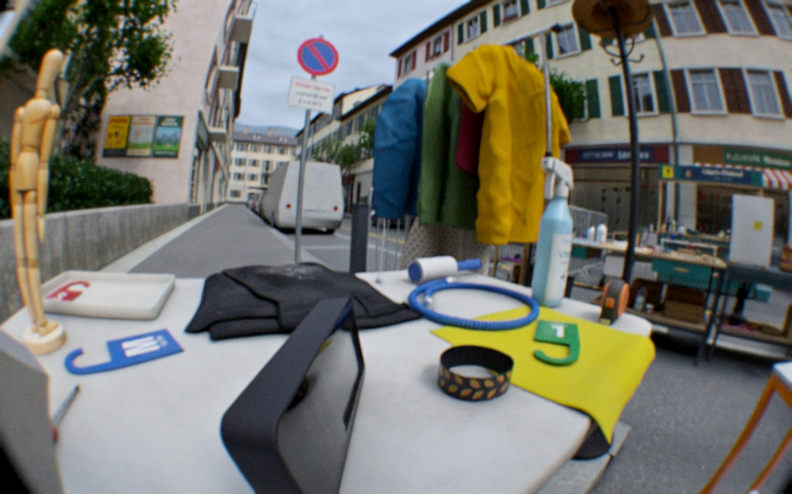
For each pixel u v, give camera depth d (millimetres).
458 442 158
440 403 205
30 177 84
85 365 119
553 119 988
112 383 122
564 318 397
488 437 161
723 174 2615
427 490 115
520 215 913
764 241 833
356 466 131
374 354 283
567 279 2525
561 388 213
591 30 789
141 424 103
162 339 214
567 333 328
